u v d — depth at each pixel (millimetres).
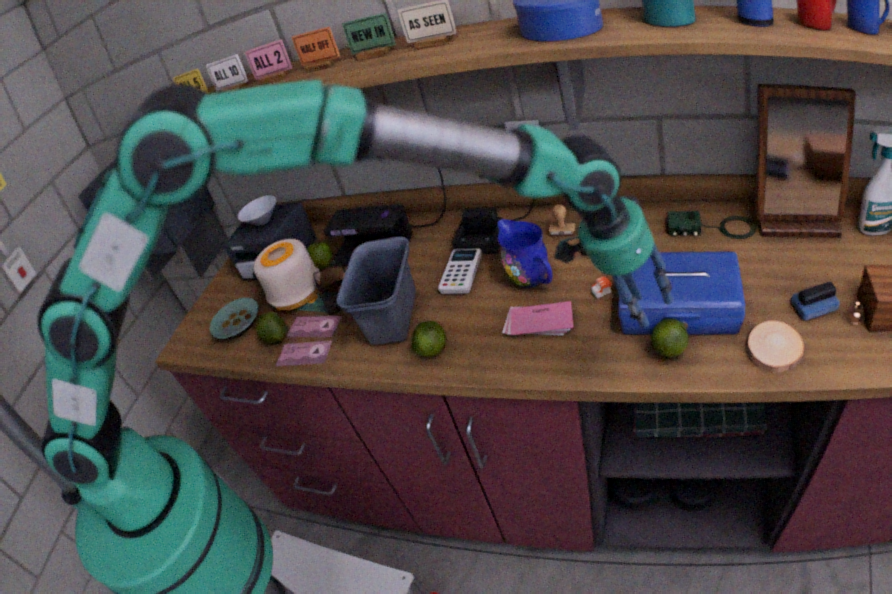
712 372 964
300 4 1261
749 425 1275
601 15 979
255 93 571
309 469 1630
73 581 1602
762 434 1256
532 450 1232
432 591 1635
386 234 1536
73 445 720
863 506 1096
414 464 1418
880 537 1187
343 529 1932
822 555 1347
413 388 1154
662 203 1366
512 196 1493
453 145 635
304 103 554
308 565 1502
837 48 747
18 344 1518
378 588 1405
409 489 1533
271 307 1461
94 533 855
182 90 557
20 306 1531
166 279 2224
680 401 974
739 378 935
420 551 1800
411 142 620
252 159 573
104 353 650
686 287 1023
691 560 1513
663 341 978
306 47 1216
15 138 1460
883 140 923
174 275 2184
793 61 1021
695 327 1021
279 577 1487
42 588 1453
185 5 1314
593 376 1038
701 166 1291
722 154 1249
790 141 1033
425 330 1140
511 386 1073
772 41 801
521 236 1265
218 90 1406
